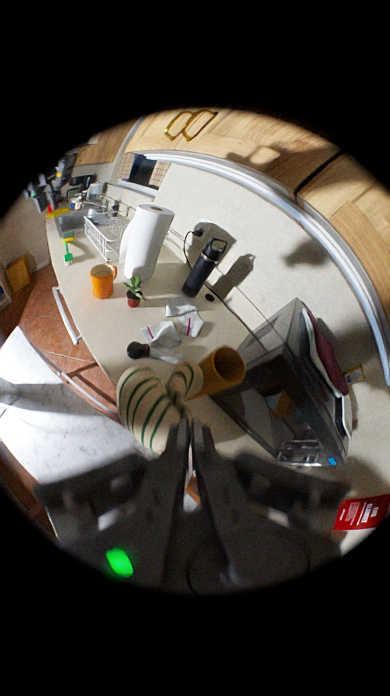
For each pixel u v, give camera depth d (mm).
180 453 59
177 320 497
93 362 1022
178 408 136
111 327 369
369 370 380
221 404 402
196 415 390
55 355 834
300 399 222
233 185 313
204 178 329
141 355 353
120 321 391
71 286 333
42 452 187
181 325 497
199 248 599
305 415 233
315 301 442
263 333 408
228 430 414
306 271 402
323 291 400
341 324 410
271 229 380
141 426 147
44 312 848
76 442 287
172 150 104
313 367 250
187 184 378
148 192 545
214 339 544
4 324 457
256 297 596
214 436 385
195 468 61
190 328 503
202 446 67
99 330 346
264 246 440
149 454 396
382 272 87
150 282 511
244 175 152
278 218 335
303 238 333
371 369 371
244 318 675
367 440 351
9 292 470
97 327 346
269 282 521
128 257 393
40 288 850
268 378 245
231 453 383
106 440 348
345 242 118
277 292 525
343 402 269
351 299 334
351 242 105
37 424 220
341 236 115
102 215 561
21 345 256
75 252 377
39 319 798
